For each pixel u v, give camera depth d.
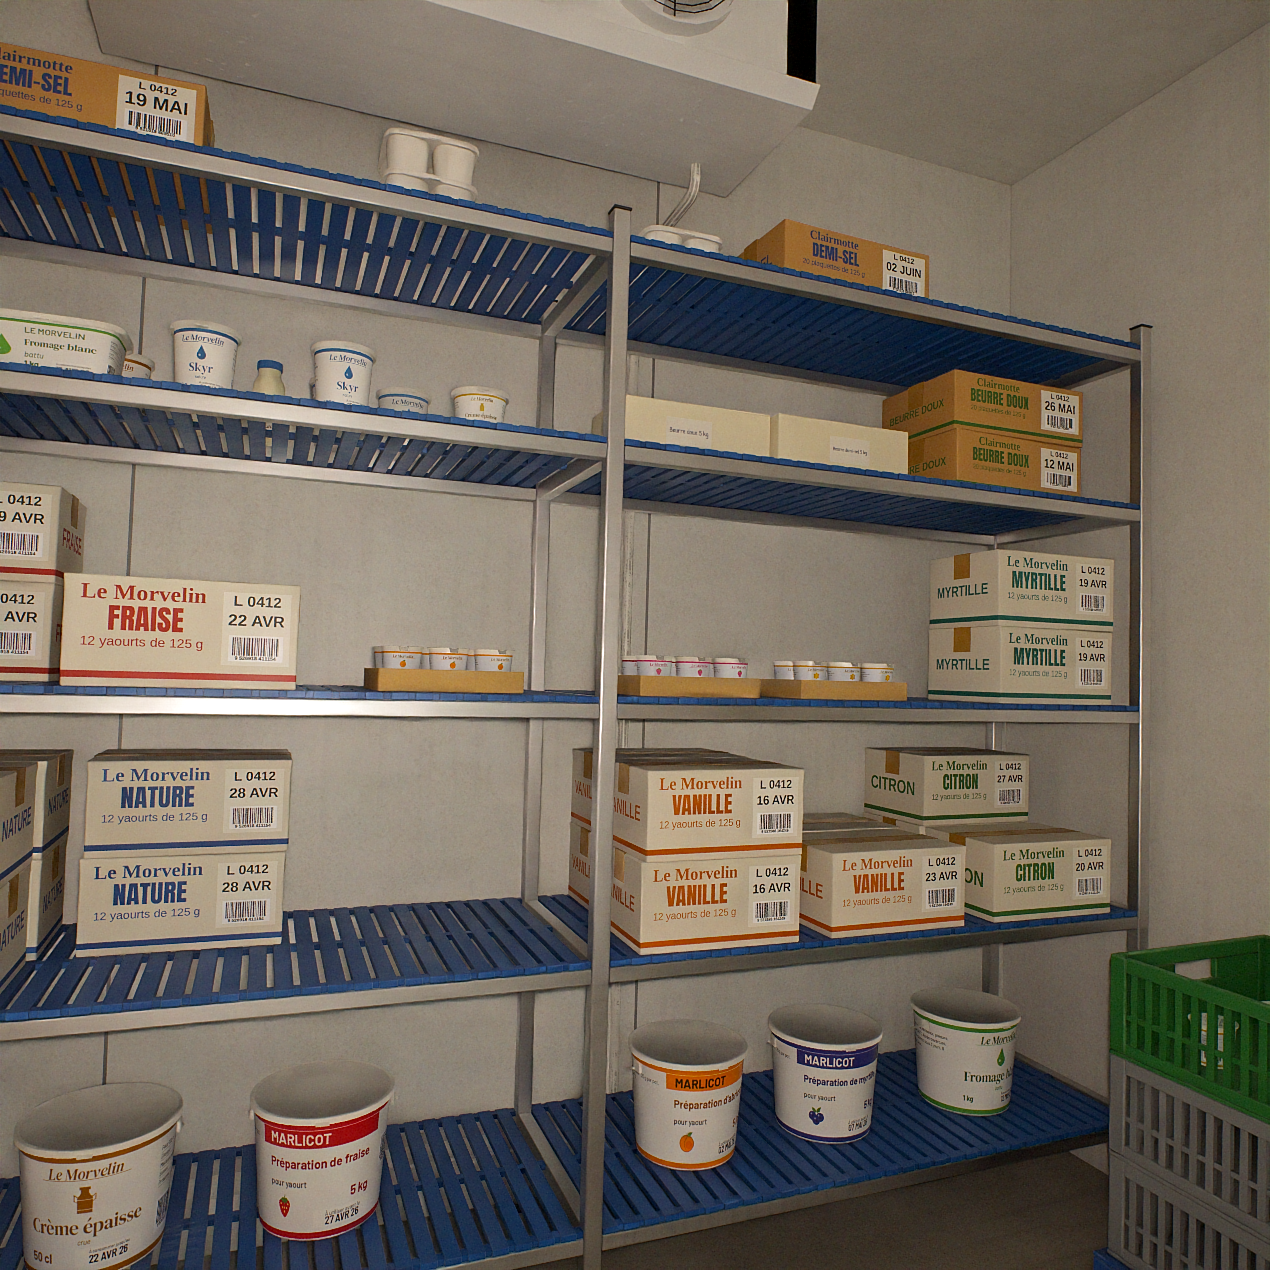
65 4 1.662
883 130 2.233
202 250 1.608
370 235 1.848
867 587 2.255
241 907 1.497
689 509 2.023
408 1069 1.829
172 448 1.629
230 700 1.291
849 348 2.006
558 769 1.959
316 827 1.780
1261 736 1.782
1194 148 1.962
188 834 1.473
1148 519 1.942
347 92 1.559
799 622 2.183
